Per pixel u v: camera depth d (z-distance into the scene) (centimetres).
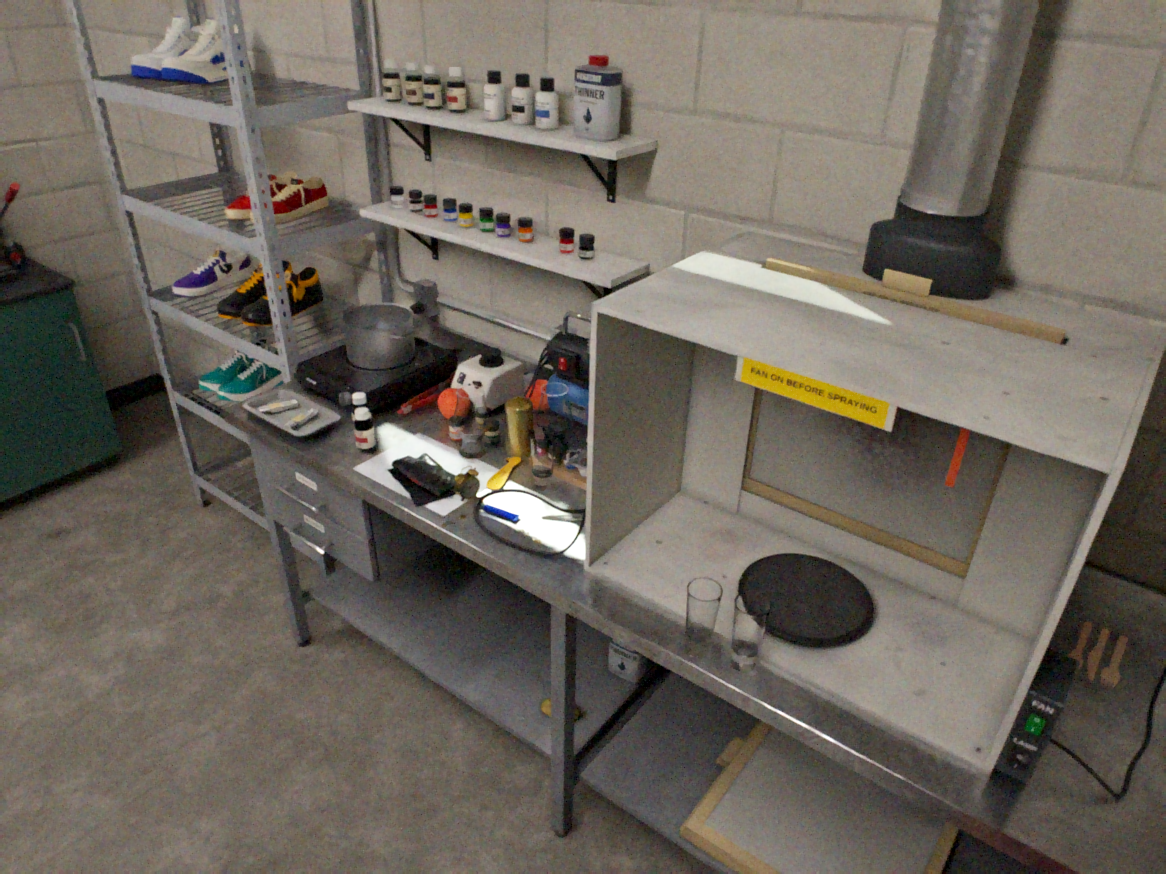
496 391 213.1
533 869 198.0
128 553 294.2
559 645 170.5
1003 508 140.7
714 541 169.5
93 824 203.6
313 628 265.4
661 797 193.6
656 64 172.5
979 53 121.7
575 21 179.9
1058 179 136.7
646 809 190.8
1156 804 119.8
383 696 242.4
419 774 219.9
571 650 172.4
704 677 141.0
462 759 224.5
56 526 306.2
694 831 181.3
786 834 181.5
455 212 216.4
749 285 142.6
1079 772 124.5
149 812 207.2
